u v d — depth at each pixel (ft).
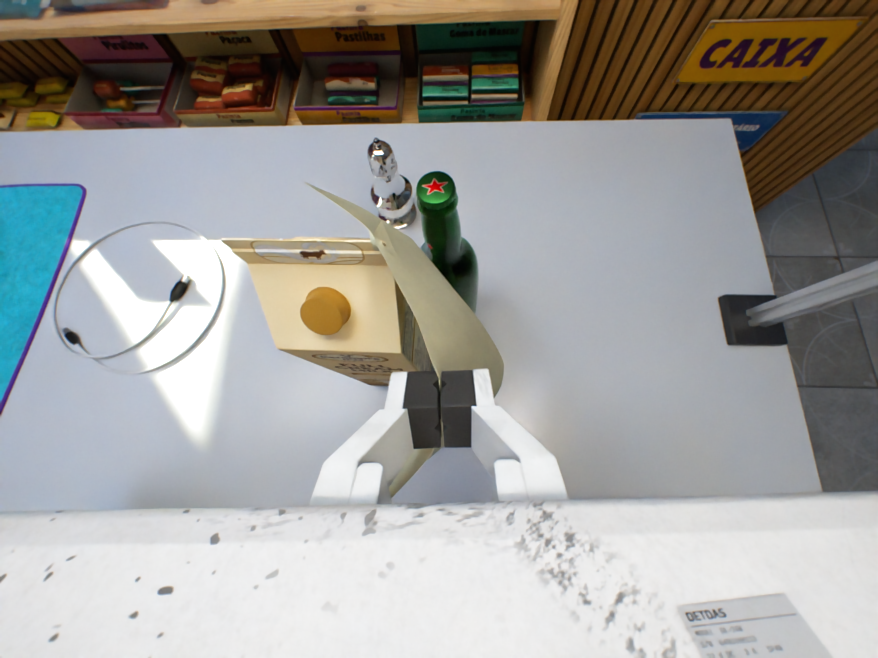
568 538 0.165
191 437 1.244
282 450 1.216
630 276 1.329
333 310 0.510
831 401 3.346
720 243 1.348
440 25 1.714
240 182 1.538
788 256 3.777
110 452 1.243
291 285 0.529
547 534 0.167
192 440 1.240
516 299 1.326
